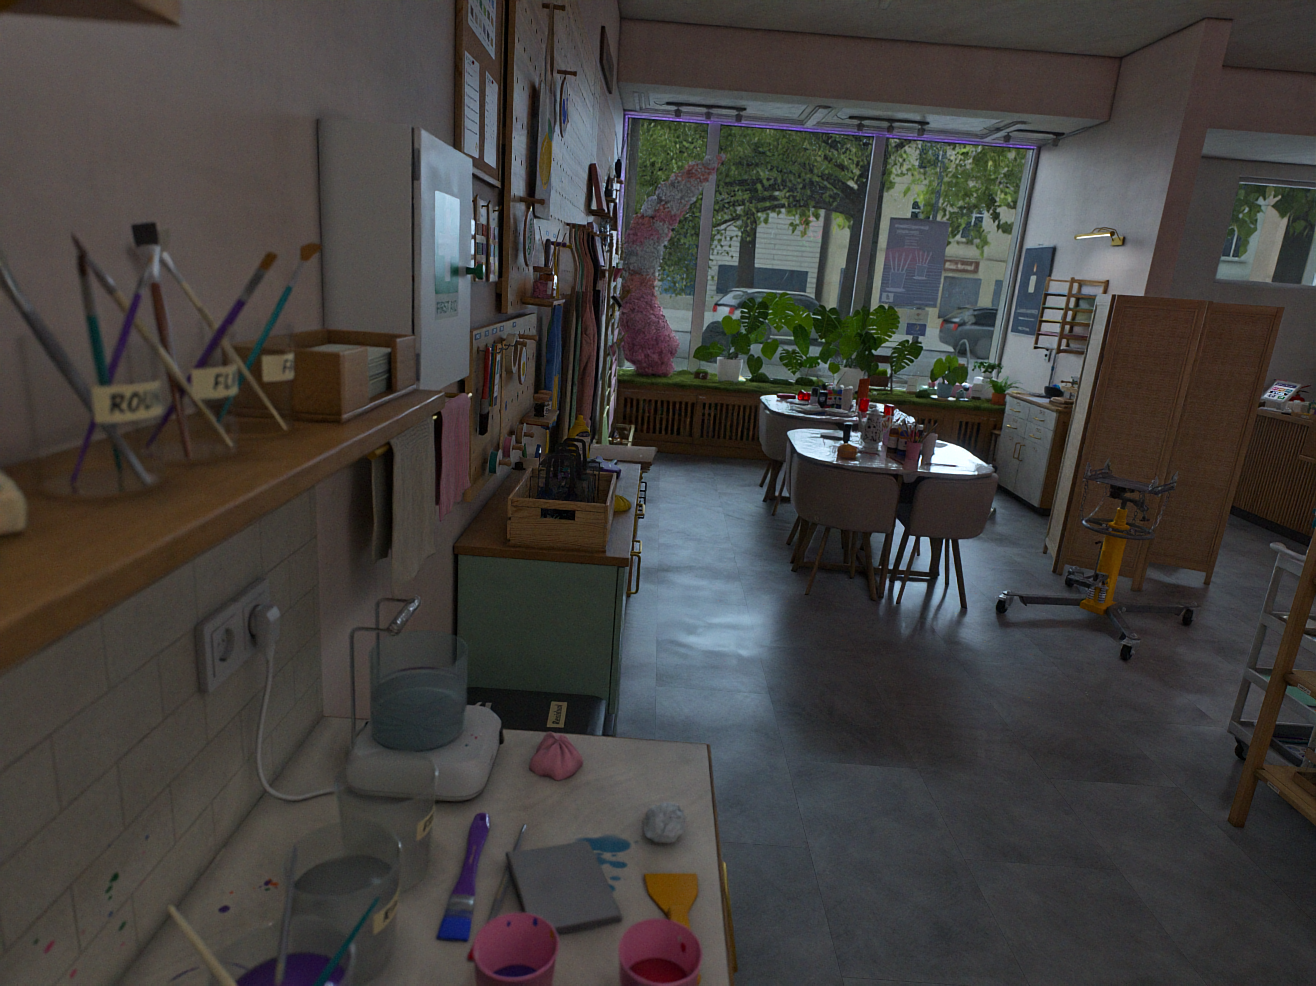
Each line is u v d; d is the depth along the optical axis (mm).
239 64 916
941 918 2203
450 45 1752
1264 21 5495
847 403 5987
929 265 8144
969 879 2359
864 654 3772
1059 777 2905
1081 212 6969
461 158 1356
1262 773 2616
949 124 7264
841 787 2749
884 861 2407
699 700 3246
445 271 1307
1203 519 5078
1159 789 2879
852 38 6500
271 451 729
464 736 1153
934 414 7620
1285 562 2896
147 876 839
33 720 663
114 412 548
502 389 2294
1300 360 8333
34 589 414
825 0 5736
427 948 871
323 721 1276
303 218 1106
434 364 1285
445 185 1271
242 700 1016
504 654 2197
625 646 3667
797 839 2474
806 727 3107
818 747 2978
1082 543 5005
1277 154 7467
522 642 2187
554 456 2136
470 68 1881
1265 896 2383
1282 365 8348
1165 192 5810
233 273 937
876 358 8023
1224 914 2298
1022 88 6580
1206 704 3539
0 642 375
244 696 1021
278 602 1097
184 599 870
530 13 2441
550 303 2640
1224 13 5406
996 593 4692
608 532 2205
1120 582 5048
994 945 2124
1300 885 2441
